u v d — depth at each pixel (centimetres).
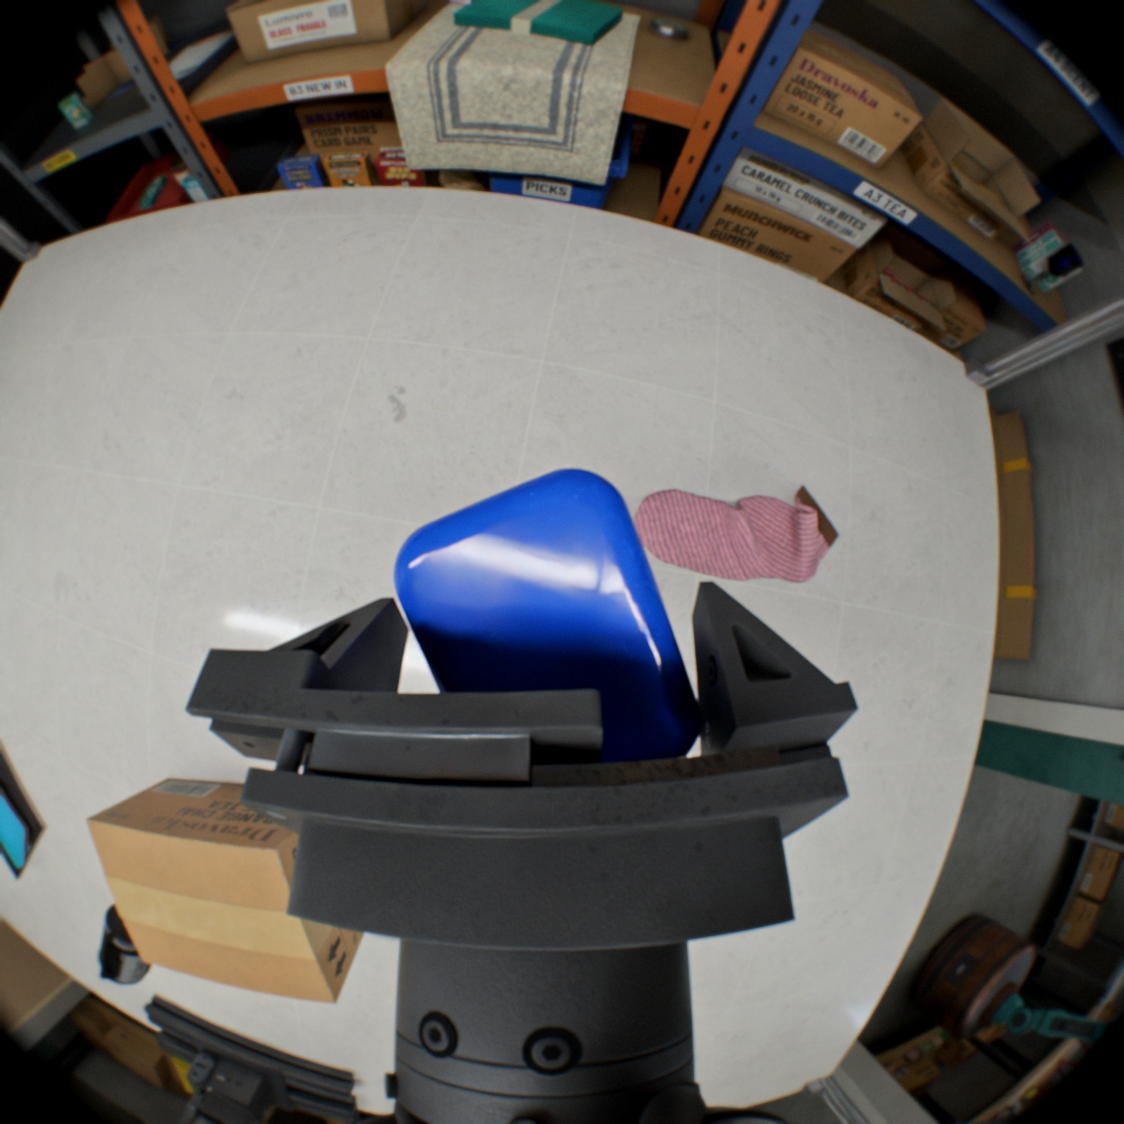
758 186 60.1
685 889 5.7
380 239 43.9
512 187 70.0
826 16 36.2
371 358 42.8
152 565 38.6
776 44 29.1
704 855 6.0
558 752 8.1
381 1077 35.2
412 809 6.5
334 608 40.7
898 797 45.4
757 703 9.9
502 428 43.6
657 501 44.1
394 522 41.9
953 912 132.0
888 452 48.5
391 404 42.6
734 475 45.7
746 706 9.9
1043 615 66.6
